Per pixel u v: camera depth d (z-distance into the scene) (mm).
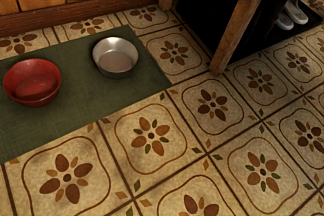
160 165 580
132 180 548
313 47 976
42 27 747
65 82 655
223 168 607
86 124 601
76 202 501
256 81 804
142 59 756
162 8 909
